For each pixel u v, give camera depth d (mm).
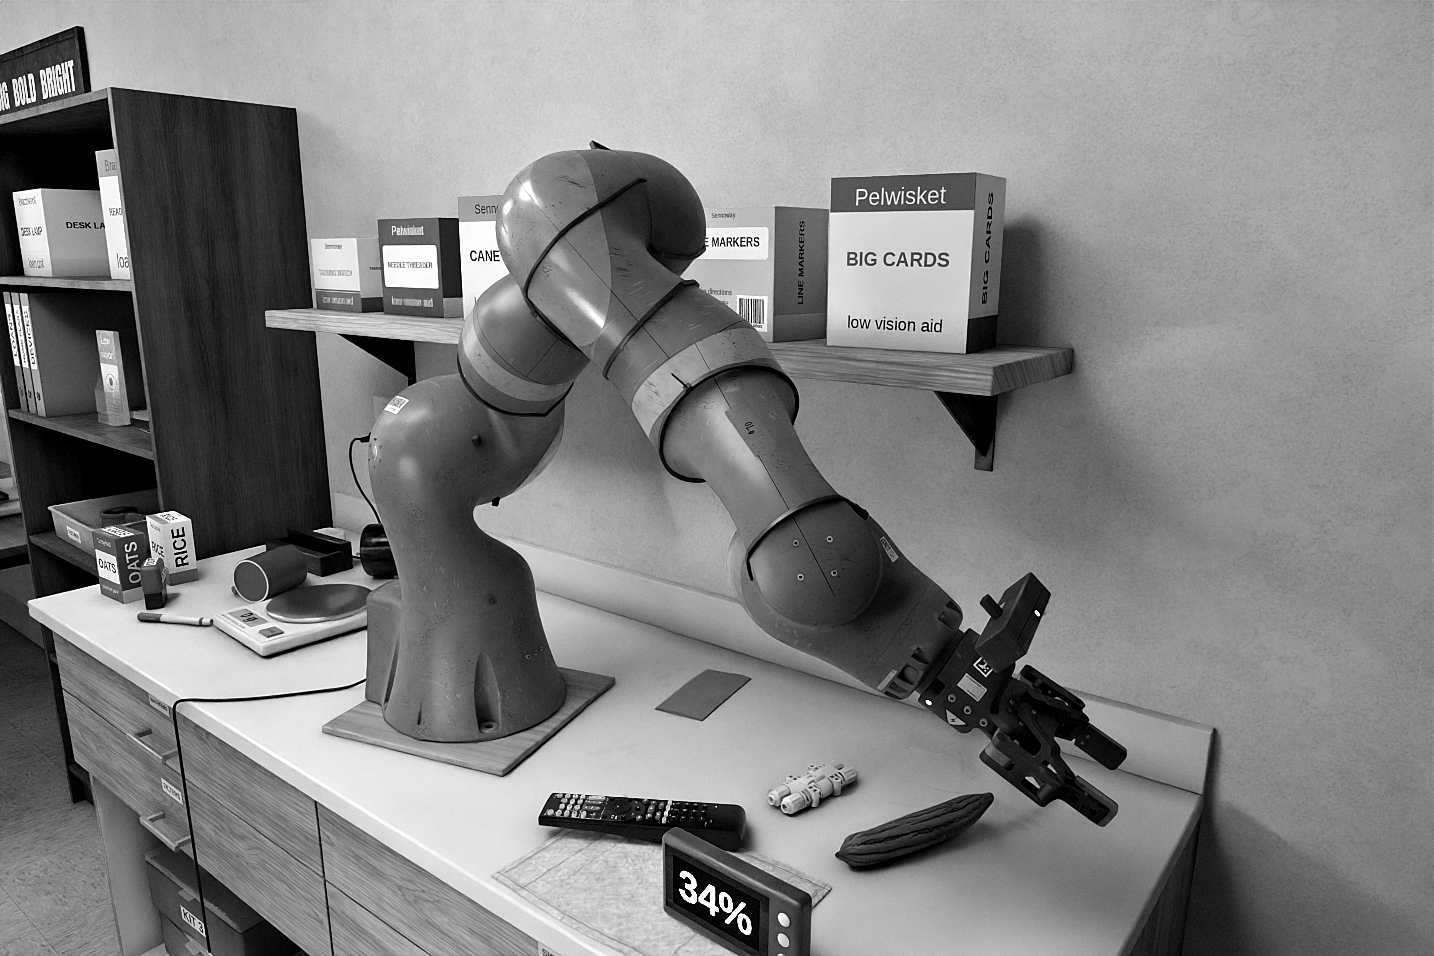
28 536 2494
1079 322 1115
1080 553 1163
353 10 1834
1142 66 1025
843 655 781
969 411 1153
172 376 1894
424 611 1204
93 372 2372
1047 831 1038
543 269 843
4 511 2813
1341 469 980
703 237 964
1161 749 1125
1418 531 949
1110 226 1075
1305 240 963
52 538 2469
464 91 1684
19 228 2340
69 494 2557
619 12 1443
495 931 1007
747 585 791
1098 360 1110
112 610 1661
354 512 2117
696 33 1366
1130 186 1055
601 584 1667
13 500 2890
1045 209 1115
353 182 1933
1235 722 1088
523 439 1157
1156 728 1125
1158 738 1125
